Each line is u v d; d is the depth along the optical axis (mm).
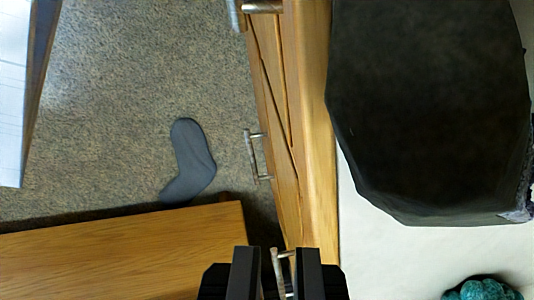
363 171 150
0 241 991
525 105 140
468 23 142
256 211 1354
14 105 307
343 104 151
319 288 119
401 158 148
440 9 144
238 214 1180
